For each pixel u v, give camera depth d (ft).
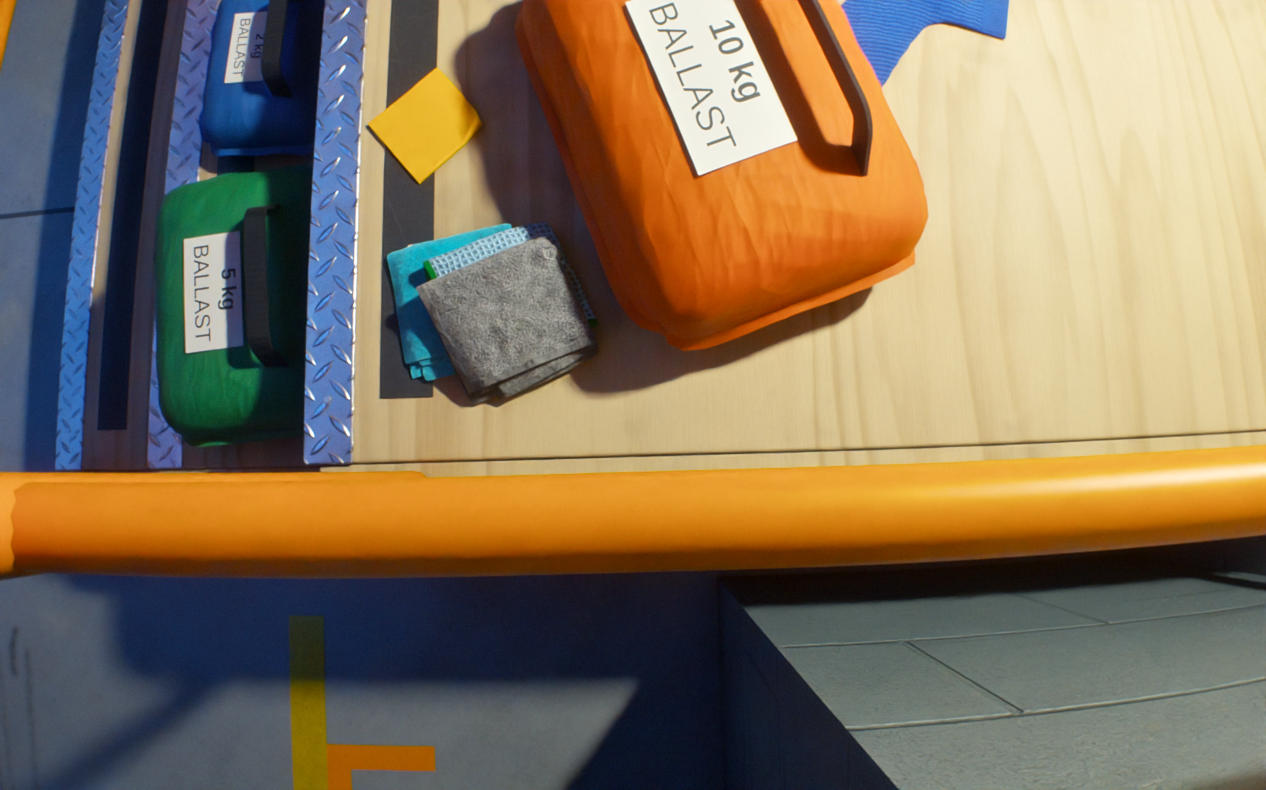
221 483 0.657
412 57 2.294
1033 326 2.164
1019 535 0.611
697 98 1.824
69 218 4.003
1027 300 2.174
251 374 2.407
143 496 0.631
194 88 2.889
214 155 2.855
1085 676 1.721
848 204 1.816
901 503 0.610
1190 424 2.119
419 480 0.654
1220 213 2.205
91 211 3.413
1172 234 2.197
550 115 2.066
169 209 2.512
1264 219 2.202
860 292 2.183
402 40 2.302
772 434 2.132
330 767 3.602
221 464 2.696
